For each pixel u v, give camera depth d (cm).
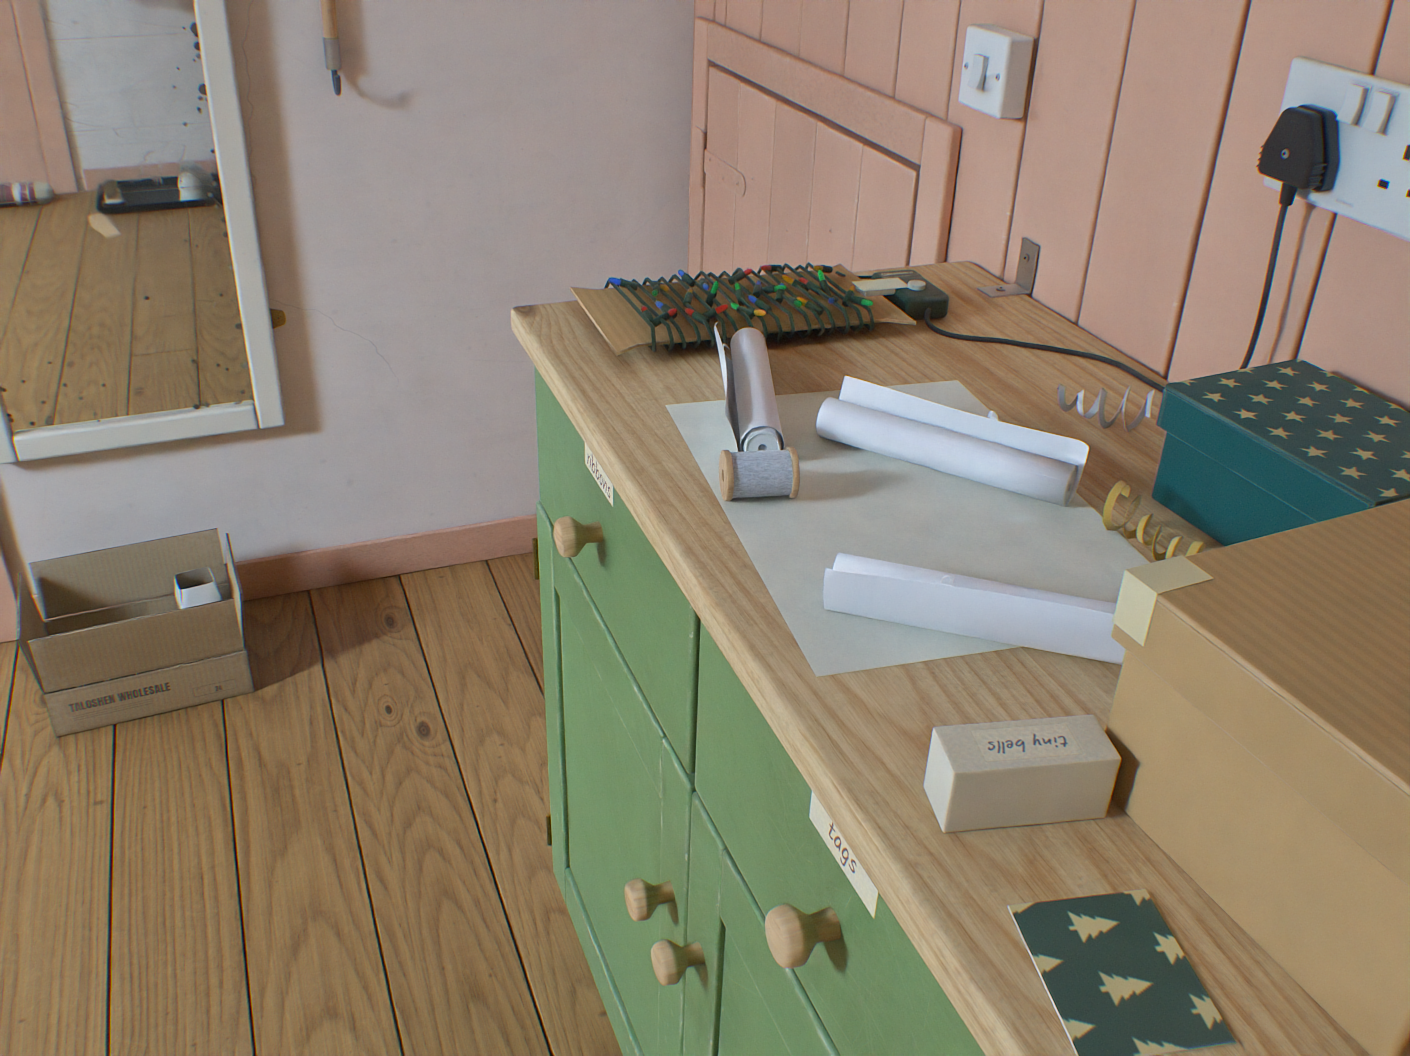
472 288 191.4
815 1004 67.8
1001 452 81.0
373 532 205.9
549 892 150.9
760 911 75.2
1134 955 48.9
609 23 179.1
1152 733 53.3
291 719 177.1
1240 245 90.4
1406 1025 43.2
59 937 141.7
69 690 169.1
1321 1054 45.1
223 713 178.3
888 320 103.9
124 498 187.5
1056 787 54.2
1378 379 80.7
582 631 107.7
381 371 192.7
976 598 65.2
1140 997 47.1
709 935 85.5
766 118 161.3
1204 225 93.5
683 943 92.7
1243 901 49.8
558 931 145.7
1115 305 104.7
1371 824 42.6
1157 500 81.3
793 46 153.8
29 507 182.7
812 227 153.8
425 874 152.7
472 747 173.3
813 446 86.9
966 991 48.0
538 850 156.8
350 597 204.3
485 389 200.6
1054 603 64.1
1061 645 65.4
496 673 188.0
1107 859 53.6
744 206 172.8
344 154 174.7
